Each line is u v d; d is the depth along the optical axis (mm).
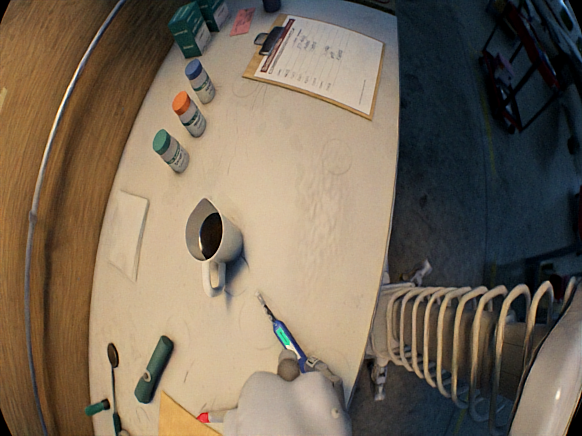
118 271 391
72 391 255
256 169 388
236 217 375
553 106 1075
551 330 54
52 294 242
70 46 185
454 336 347
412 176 1262
